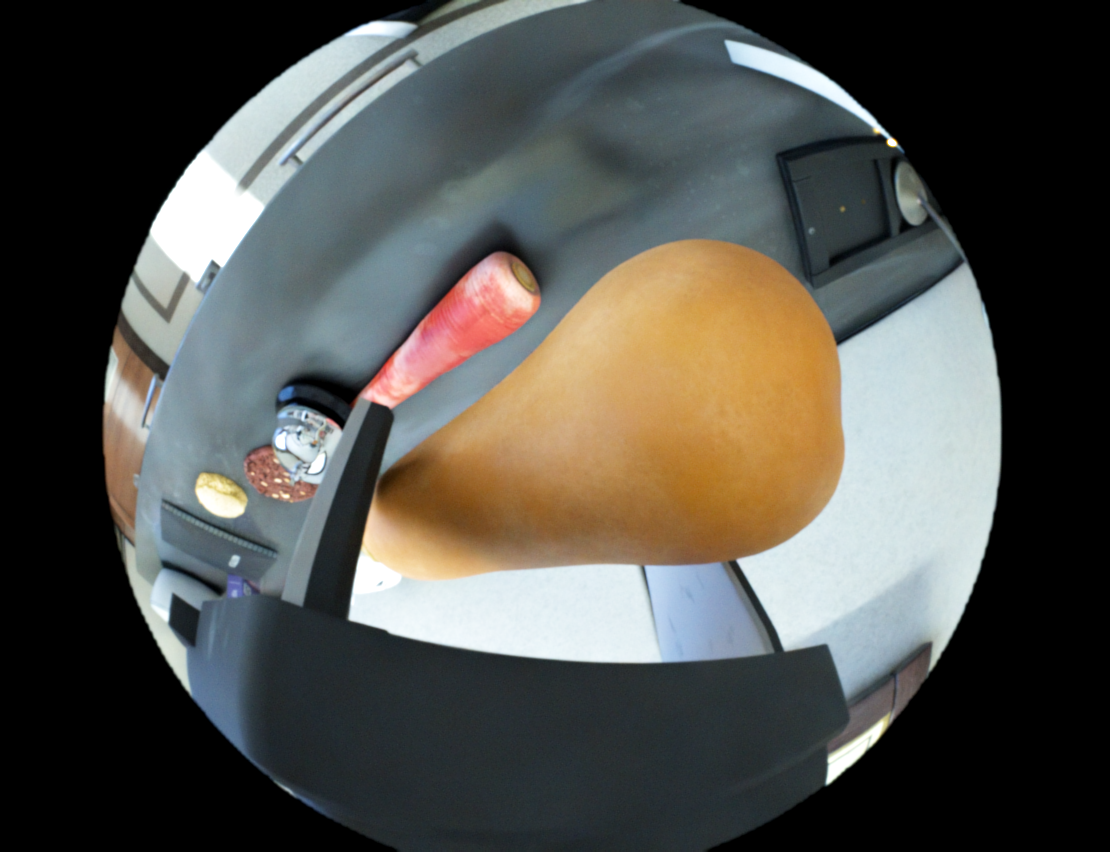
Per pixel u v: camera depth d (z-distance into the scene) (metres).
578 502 0.071
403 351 0.260
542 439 0.072
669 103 0.173
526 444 0.074
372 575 0.408
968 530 0.188
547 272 0.259
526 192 0.213
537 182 0.209
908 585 0.219
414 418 0.340
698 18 0.107
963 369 0.241
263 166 0.697
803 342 0.057
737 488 0.060
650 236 0.248
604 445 0.066
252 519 0.415
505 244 0.238
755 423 0.057
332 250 0.211
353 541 0.057
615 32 0.130
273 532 0.445
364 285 0.237
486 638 0.403
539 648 0.371
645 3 0.102
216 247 0.819
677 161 0.206
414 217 0.210
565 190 0.215
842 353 0.341
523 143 0.188
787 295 0.059
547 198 0.218
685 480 0.062
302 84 0.524
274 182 0.756
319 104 0.619
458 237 0.227
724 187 0.222
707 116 0.180
